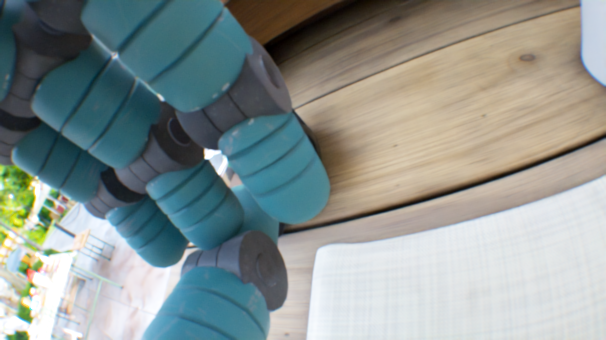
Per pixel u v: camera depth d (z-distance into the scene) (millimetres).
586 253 65
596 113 90
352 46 300
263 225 100
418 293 110
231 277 72
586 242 67
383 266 126
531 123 121
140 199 92
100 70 52
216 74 52
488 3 203
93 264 2957
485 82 158
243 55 55
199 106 57
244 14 321
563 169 95
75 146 69
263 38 351
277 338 141
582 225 72
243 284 72
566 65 117
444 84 182
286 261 174
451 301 98
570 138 98
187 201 78
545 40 138
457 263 106
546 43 136
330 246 151
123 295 1896
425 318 100
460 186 135
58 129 50
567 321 57
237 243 82
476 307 89
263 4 308
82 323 2199
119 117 58
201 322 55
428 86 191
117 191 82
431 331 95
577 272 65
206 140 67
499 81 151
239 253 78
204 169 84
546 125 113
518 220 98
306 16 321
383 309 114
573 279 64
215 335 53
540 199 98
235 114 62
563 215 82
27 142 53
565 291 65
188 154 79
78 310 2508
